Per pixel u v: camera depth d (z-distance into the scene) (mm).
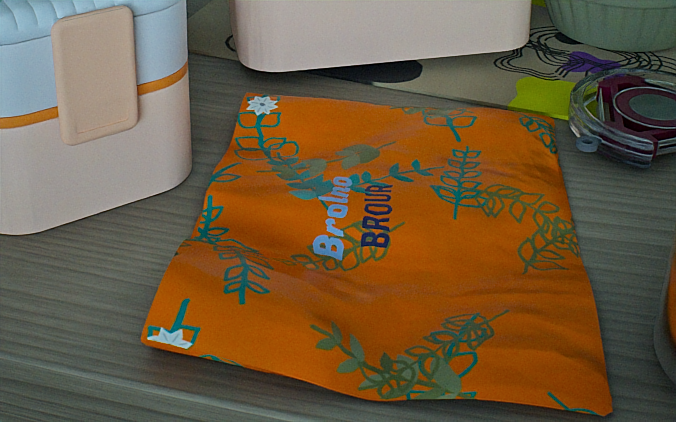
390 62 575
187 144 452
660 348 330
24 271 389
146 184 438
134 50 402
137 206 435
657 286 384
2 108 386
